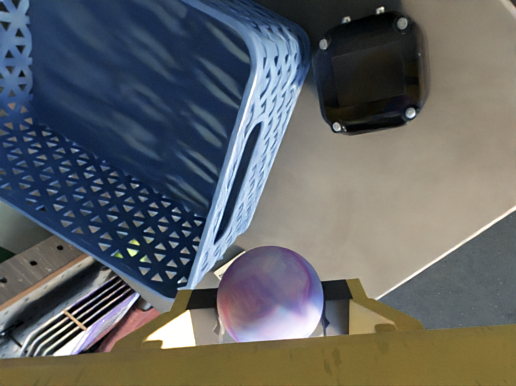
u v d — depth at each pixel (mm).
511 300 1198
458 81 272
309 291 121
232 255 413
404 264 351
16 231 487
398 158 309
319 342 95
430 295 1281
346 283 141
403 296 1316
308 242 374
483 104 273
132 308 641
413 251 342
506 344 92
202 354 92
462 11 252
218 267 428
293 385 82
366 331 127
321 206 351
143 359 92
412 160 307
